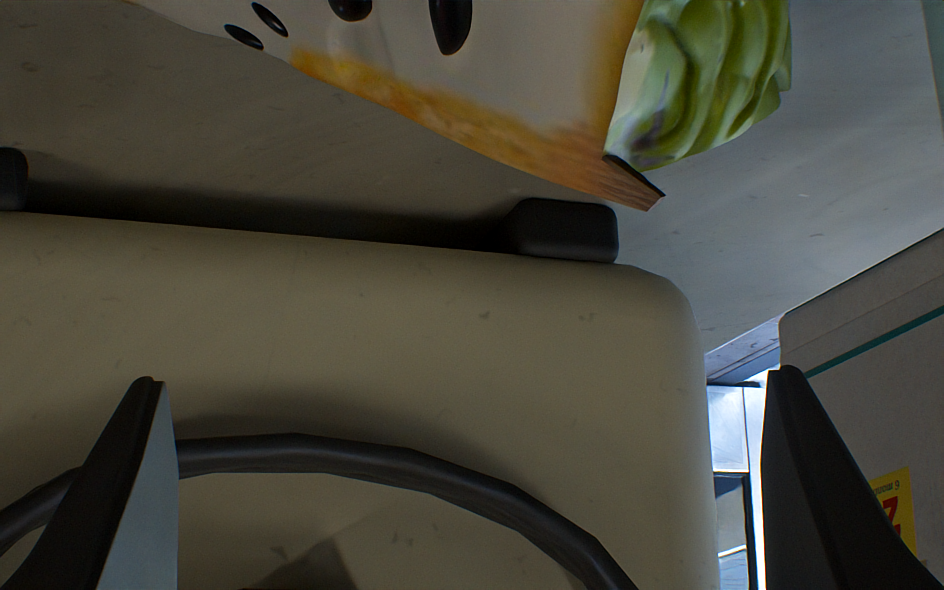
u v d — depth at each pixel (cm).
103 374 37.9
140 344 38.4
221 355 39.0
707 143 26.7
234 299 39.5
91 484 14.4
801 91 38.4
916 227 46.8
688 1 24.9
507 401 40.9
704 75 25.9
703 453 42.7
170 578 15.9
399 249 42.0
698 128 26.4
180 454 36.0
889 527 13.6
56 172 41.3
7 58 35.5
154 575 15.2
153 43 35.2
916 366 232.0
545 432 40.9
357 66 28.1
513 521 38.6
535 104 25.7
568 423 41.2
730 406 401.3
